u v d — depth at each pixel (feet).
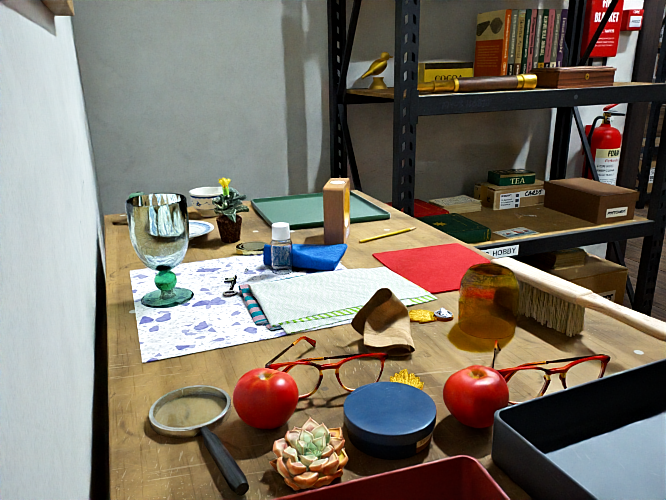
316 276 3.084
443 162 8.141
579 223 7.107
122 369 2.287
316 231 4.085
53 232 1.727
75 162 3.164
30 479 0.969
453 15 7.552
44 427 1.154
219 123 6.837
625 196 7.066
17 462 0.893
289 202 4.883
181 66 6.505
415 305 2.829
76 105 4.187
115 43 6.200
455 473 1.517
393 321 2.530
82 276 2.551
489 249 6.313
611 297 7.484
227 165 7.016
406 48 5.278
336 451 1.661
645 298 7.482
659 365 1.965
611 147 8.489
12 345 0.962
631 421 1.895
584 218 7.236
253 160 7.117
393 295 2.462
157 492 1.633
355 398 1.881
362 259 3.494
